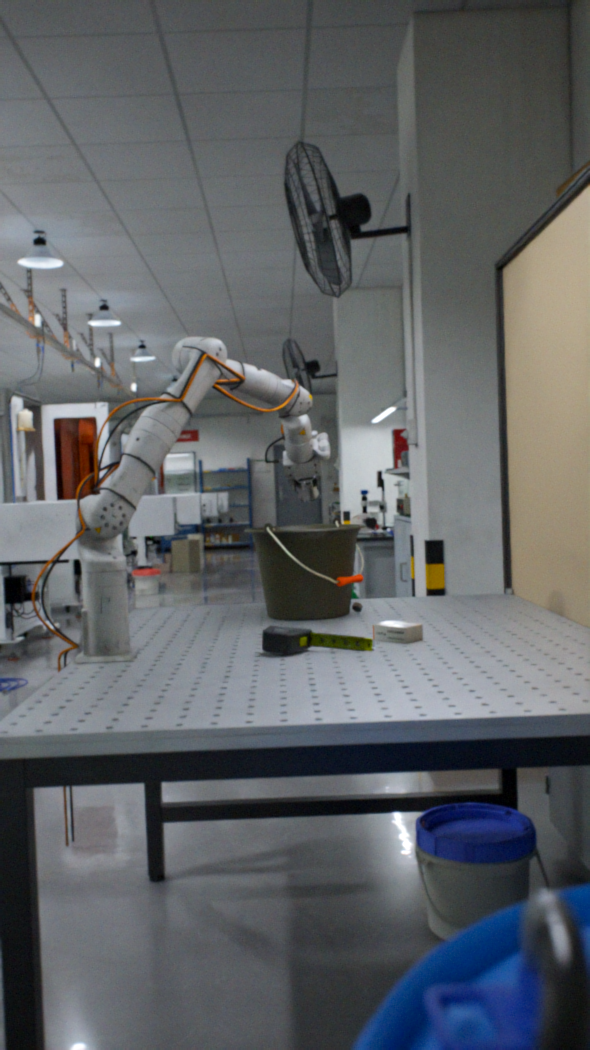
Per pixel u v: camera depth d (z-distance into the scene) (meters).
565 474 2.306
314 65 4.328
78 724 1.445
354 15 3.887
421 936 2.466
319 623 2.416
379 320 9.187
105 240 7.143
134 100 4.636
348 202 4.087
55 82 4.406
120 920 2.625
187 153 5.381
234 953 2.413
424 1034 0.466
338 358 9.200
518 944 0.546
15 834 1.405
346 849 3.070
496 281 2.852
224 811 2.865
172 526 7.036
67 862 3.055
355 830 3.236
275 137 5.188
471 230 3.911
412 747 1.406
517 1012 0.380
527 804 3.432
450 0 3.799
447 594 3.965
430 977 0.491
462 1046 0.363
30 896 1.411
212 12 3.819
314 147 4.066
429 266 3.915
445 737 1.396
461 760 1.408
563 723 1.397
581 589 2.218
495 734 1.397
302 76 4.438
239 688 1.661
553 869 2.856
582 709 1.419
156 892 2.798
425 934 2.476
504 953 0.538
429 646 2.014
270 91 4.590
